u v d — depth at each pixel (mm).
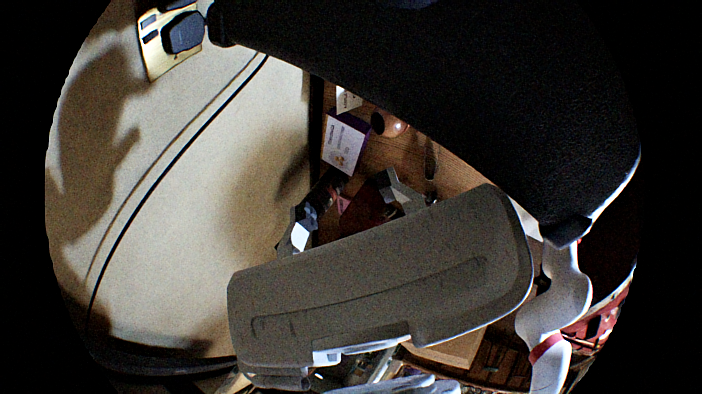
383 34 65
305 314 129
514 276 86
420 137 515
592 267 668
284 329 128
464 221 118
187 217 384
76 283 127
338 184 725
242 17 83
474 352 2122
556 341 269
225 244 549
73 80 62
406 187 156
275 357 116
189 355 553
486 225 111
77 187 134
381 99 86
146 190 269
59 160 84
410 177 620
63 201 105
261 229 700
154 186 246
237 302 149
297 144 650
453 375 2877
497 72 54
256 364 118
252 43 95
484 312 82
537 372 247
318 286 133
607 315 420
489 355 2822
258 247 738
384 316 112
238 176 482
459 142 79
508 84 54
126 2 76
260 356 119
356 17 64
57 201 89
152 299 342
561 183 61
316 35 77
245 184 520
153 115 229
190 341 539
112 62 123
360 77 82
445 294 105
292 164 684
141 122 215
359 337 96
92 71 96
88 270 165
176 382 315
